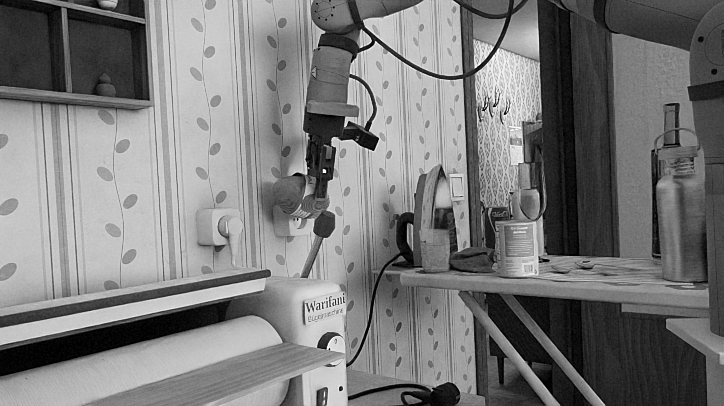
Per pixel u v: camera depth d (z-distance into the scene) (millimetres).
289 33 1211
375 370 1410
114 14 865
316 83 1016
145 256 950
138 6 915
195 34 1033
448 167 1693
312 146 1056
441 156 1665
